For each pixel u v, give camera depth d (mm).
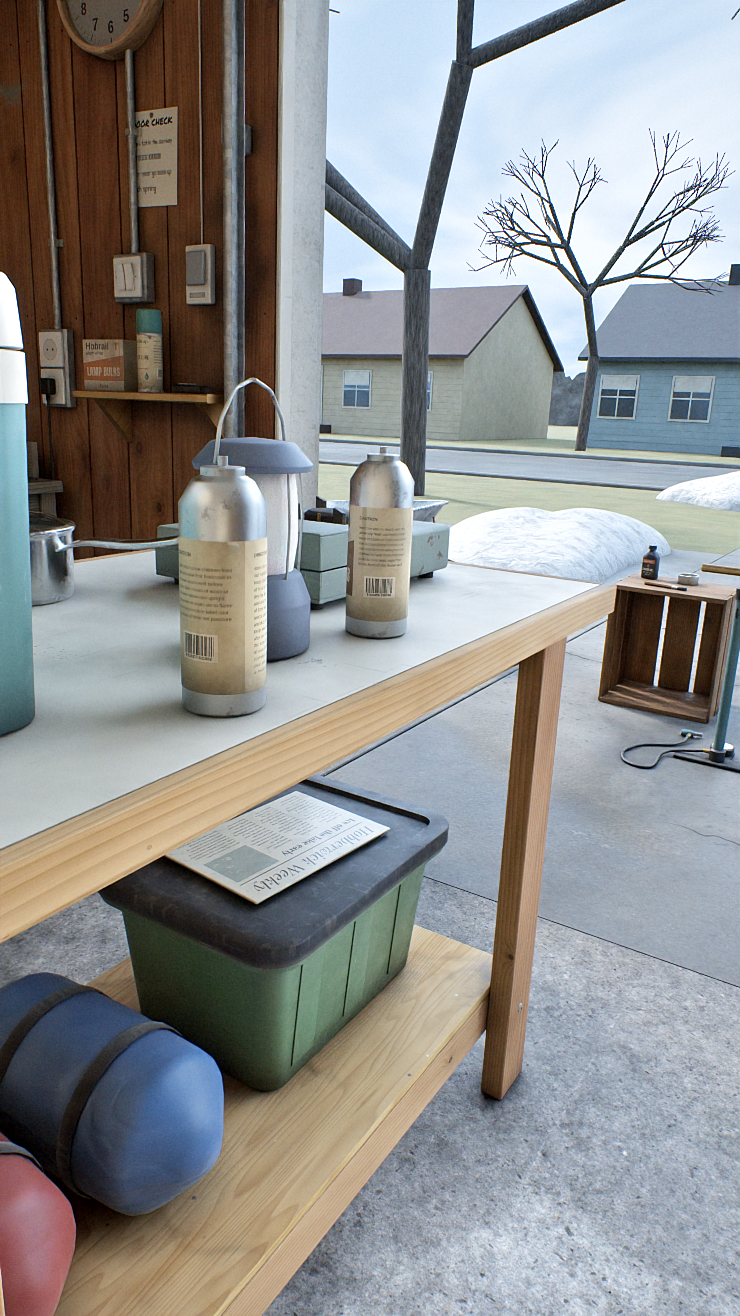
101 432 2232
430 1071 1274
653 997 1733
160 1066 979
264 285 1872
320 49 1838
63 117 2079
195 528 660
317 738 701
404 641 948
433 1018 1348
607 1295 1144
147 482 2182
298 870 1241
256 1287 960
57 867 499
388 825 1405
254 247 1865
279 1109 1164
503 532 6290
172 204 1956
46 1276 807
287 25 1732
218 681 689
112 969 1434
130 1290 921
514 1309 1122
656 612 3611
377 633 948
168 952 1206
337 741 727
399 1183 1297
